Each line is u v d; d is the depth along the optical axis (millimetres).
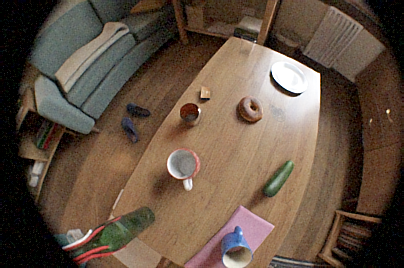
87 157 820
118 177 772
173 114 464
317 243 531
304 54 1069
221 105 474
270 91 498
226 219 325
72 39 601
